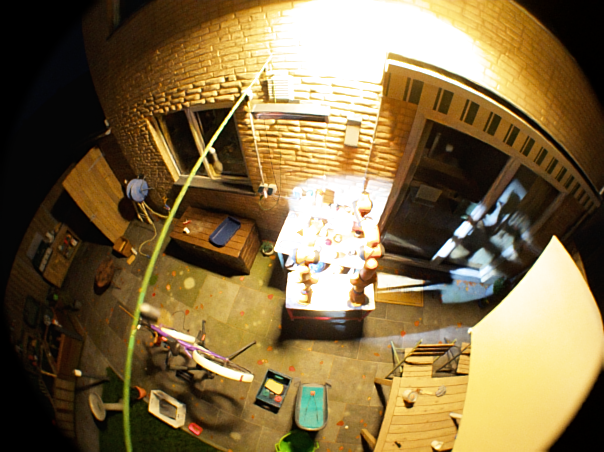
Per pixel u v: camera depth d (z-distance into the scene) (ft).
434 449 2.812
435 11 1.551
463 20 1.401
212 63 3.583
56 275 6.757
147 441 3.365
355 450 4.579
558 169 2.065
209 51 3.260
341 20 2.420
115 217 9.557
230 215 8.905
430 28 1.957
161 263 9.476
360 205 5.211
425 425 3.508
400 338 7.486
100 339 6.121
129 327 7.055
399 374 6.542
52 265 6.342
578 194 1.888
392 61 2.523
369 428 5.197
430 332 7.499
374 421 5.378
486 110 2.376
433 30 1.968
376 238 4.643
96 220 7.761
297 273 4.935
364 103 4.009
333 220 7.606
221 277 9.181
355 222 7.327
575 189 1.907
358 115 4.312
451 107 2.718
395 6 1.809
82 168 5.908
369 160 5.228
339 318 7.530
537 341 0.992
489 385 1.000
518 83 1.788
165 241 10.351
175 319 7.746
